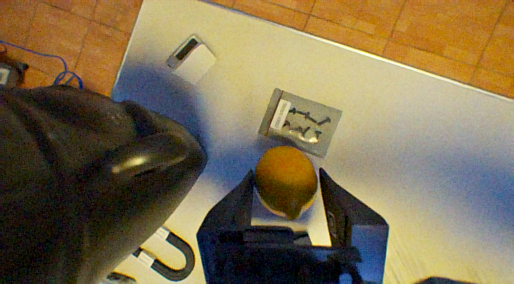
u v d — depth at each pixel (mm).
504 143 210
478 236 214
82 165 73
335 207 143
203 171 257
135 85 269
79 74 1198
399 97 224
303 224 240
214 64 253
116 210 83
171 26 261
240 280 108
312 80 237
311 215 238
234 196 155
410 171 223
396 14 953
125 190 90
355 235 117
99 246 76
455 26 919
